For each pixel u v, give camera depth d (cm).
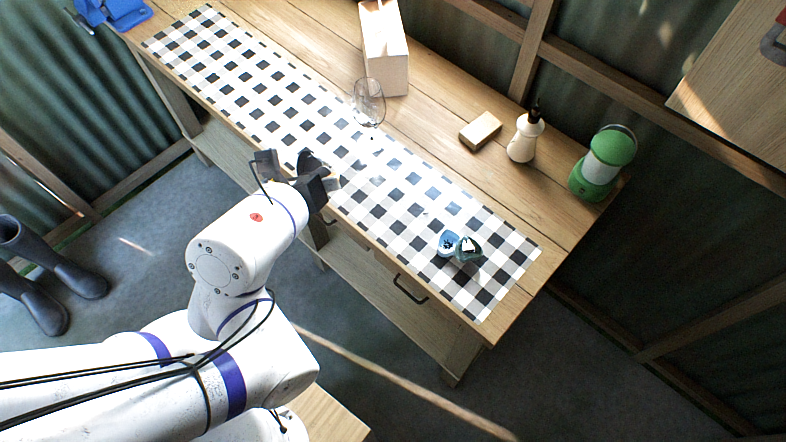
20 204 187.5
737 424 168.8
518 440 173.4
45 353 63.3
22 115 167.8
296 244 210.0
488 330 103.5
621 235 151.8
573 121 133.2
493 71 141.1
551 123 137.7
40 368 60.4
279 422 85.4
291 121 130.3
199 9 151.4
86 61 172.1
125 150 208.0
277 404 68.4
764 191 107.2
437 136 128.3
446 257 111.5
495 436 174.0
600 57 113.6
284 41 145.0
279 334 69.1
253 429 75.1
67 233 205.9
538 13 110.0
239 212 66.9
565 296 191.9
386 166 123.5
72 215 208.1
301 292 199.6
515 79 129.2
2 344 188.9
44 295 190.7
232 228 63.4
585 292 188.7
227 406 59.9
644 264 151.4
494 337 102.8
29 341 189.5
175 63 140.4
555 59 116.0
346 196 119.2
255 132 128.5
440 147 126.6
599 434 174.5
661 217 133.3
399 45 121.0
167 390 55.2
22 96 162.9
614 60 109.9
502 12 119.7
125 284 200.9
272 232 67.6
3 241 180.0
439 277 109.2
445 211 117.3
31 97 165.7
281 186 75.3
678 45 98.3
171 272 203.5
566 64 114.8
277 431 82.9
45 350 64.3
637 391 181.6
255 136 127.8
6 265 179.0
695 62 91.7
